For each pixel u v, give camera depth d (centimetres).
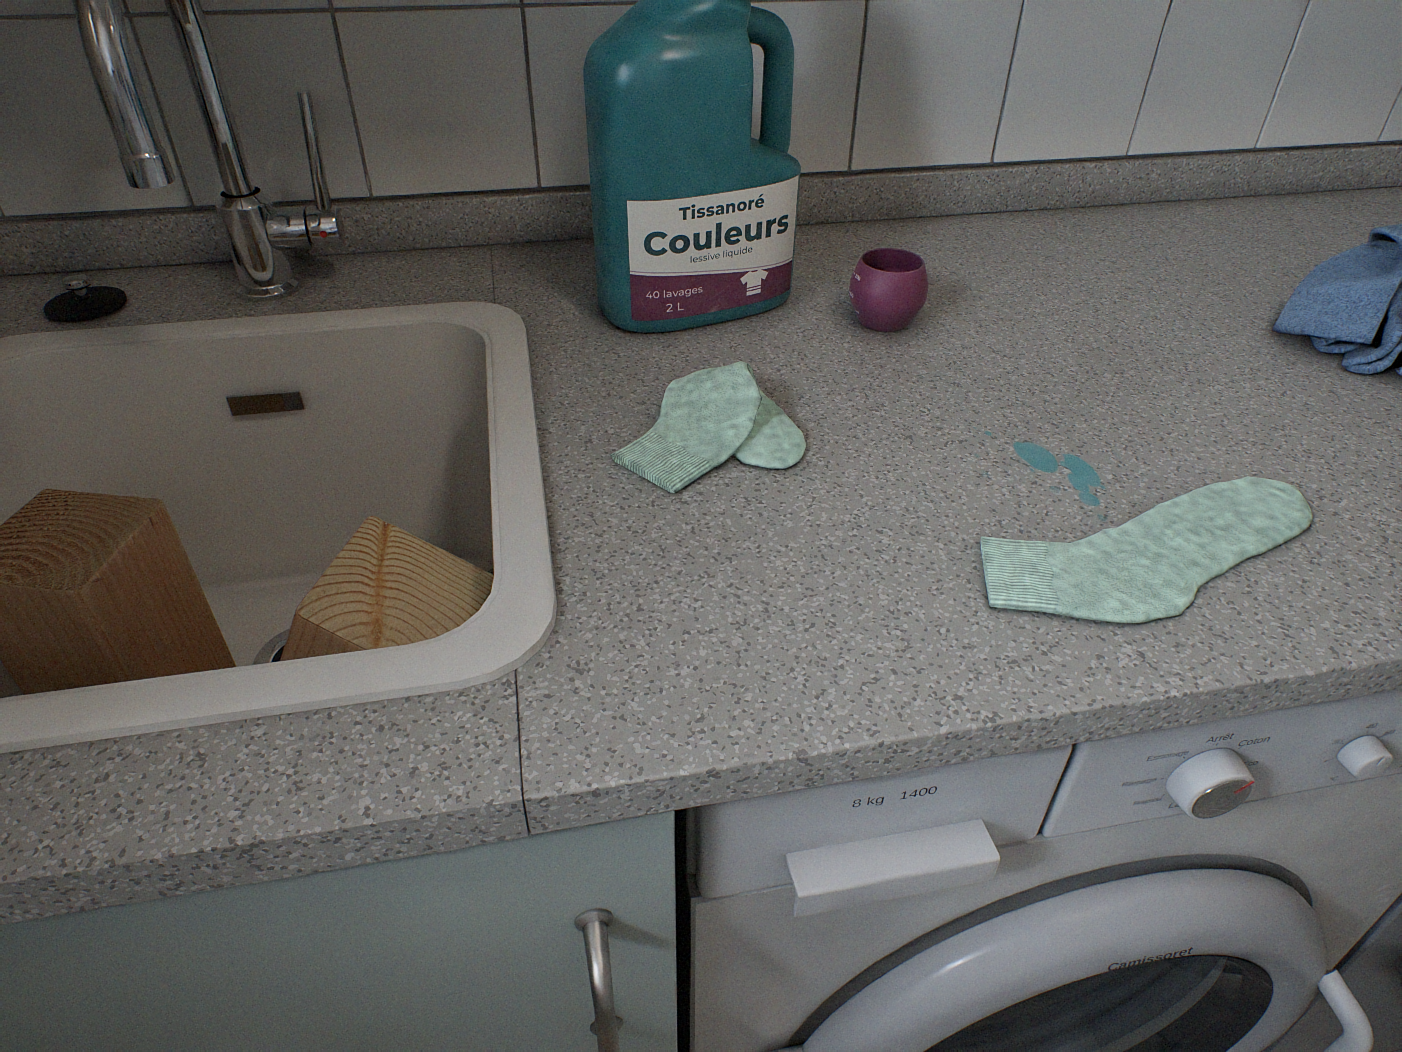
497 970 51.0
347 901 44.2
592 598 49.5
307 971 47.3
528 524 53.2
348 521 82.4
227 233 74.4
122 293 76.7
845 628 47.9
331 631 50.2
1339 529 54.9
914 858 52.4
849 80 84.9
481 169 83.3
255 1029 49.7
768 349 71.6
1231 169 97.6
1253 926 63.0
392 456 79.7
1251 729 54.2
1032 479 58.5
